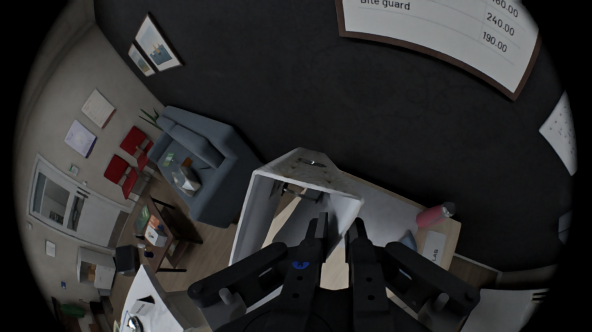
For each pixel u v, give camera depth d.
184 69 0.728
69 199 0.872
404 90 0.298
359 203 0.094
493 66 0.099
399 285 0.063
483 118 0.194
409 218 0.584
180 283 1.327
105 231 1.552
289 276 0.059
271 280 0.082
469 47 0.115
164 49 0.576
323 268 0.585
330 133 0.616
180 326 0.255
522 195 0.172
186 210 1.769
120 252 1.359
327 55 0.335
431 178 0.469
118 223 1.812
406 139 0.415
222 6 0.294
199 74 0.707
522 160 0.141
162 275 1.403
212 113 1.141
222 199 1.183
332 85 0.413
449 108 0.250
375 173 0.673
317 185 0.095
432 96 0.261
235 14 0.313
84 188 1.144
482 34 0.077
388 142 0.474
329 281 0.553
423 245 0.513
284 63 0.424
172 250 1.345
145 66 0.926
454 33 0.118
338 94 0.430
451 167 0.368
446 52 0.156
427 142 0.370
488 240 0.442
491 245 0.442
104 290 1.175
